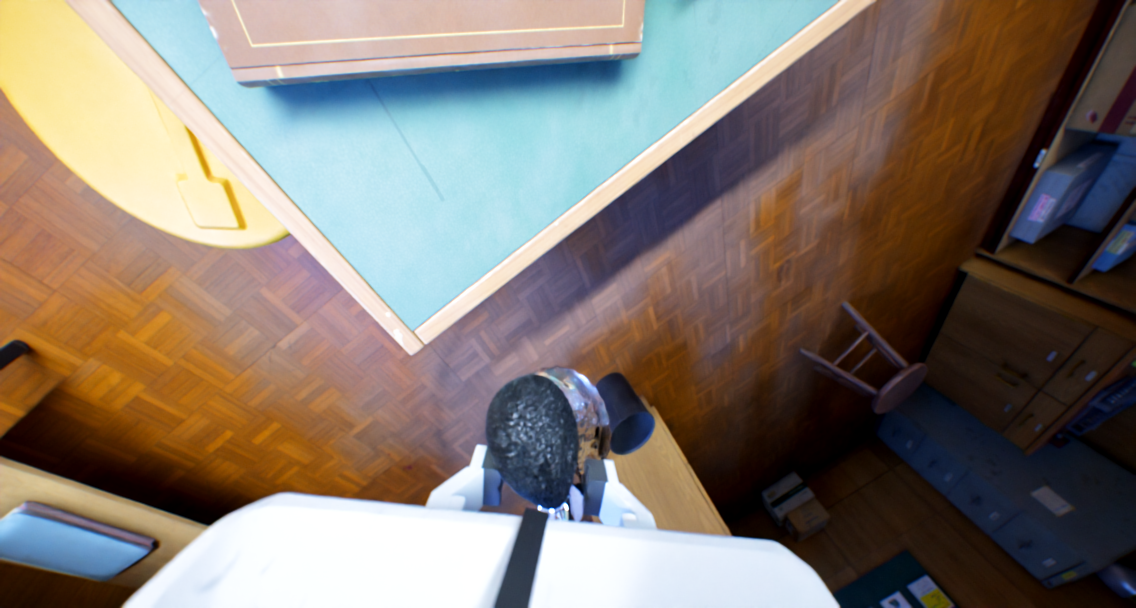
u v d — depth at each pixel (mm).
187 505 1266
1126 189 1619
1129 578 1886
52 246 765
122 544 950
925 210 1668
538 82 279
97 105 432
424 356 1236
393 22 211
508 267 361
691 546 112
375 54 217
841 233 1571
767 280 1590
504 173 310
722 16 295
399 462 1492
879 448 3140
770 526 3213
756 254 1476
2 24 377
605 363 1557
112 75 423
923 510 2783
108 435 1035
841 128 1256
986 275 1955
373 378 1220
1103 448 2150
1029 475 2253
